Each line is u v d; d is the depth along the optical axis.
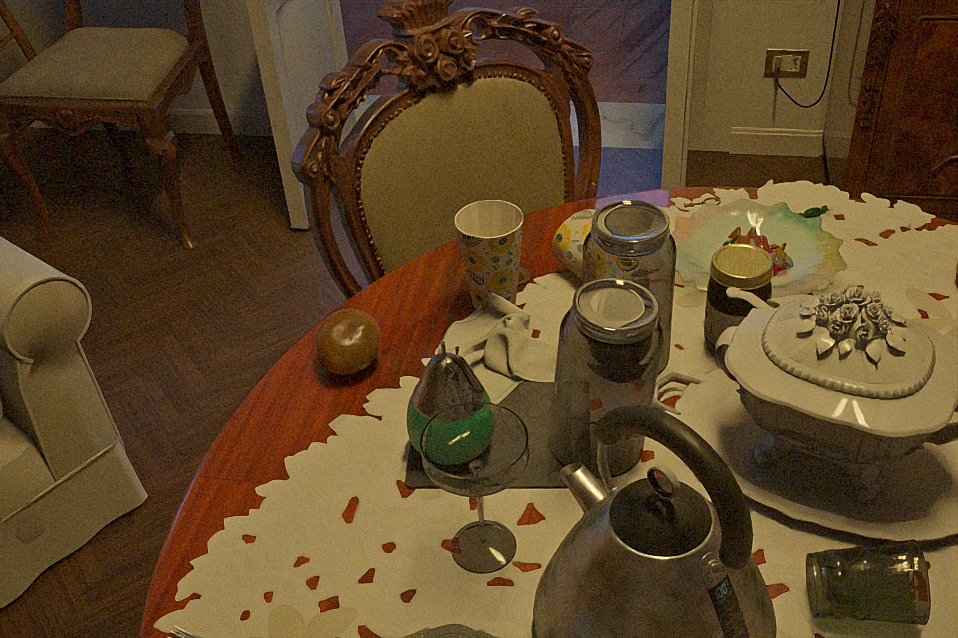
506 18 1.631
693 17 2.412
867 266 1.463
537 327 1.401
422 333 1.407
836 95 2.911
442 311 1.441
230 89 3.427
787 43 3.003
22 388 1.927
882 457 1.060
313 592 1.086
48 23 3.394
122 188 3.289
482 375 1.326
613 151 3.290
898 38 2.437
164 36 2.955
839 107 2.840
